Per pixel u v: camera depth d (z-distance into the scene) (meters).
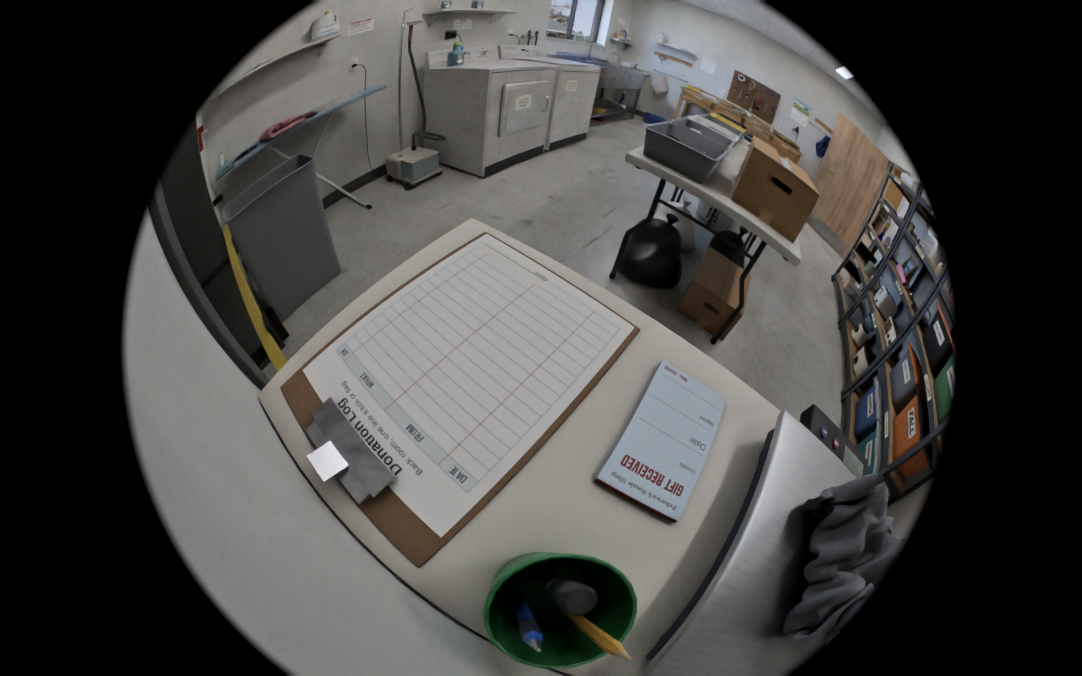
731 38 1.919
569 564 0.218
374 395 0.279
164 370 0.066
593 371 0.320
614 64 3.224
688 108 3.479
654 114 3.912
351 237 1.713
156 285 0.073
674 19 2.177
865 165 1.575
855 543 0.107
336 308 1.415
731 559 0.179
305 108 1.129
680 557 0.225
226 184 0.952
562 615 0.190
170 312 0.095
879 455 0.793
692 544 0.232
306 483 0.221
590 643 0.126
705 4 1.434
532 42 2.123
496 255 0.394
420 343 0.315
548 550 0.227
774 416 0.314
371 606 0.115
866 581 0.071
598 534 0.237
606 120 3.512
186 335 0.120
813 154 2.547
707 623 0.145
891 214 1.015
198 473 0.061
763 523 0.195
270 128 0.822
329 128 1.433
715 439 0.294
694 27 2.128
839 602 0.075
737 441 0.294
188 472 0.053
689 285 1.620
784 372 1.507
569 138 2.633
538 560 0.140
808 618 0.098
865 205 1.966
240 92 0.530
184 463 0.053
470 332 0.329
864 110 1.058
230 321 0.872
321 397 0.268
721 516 0.248
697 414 0.298
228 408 0.152
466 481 0.250
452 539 0.223
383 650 0.074
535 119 2.058
